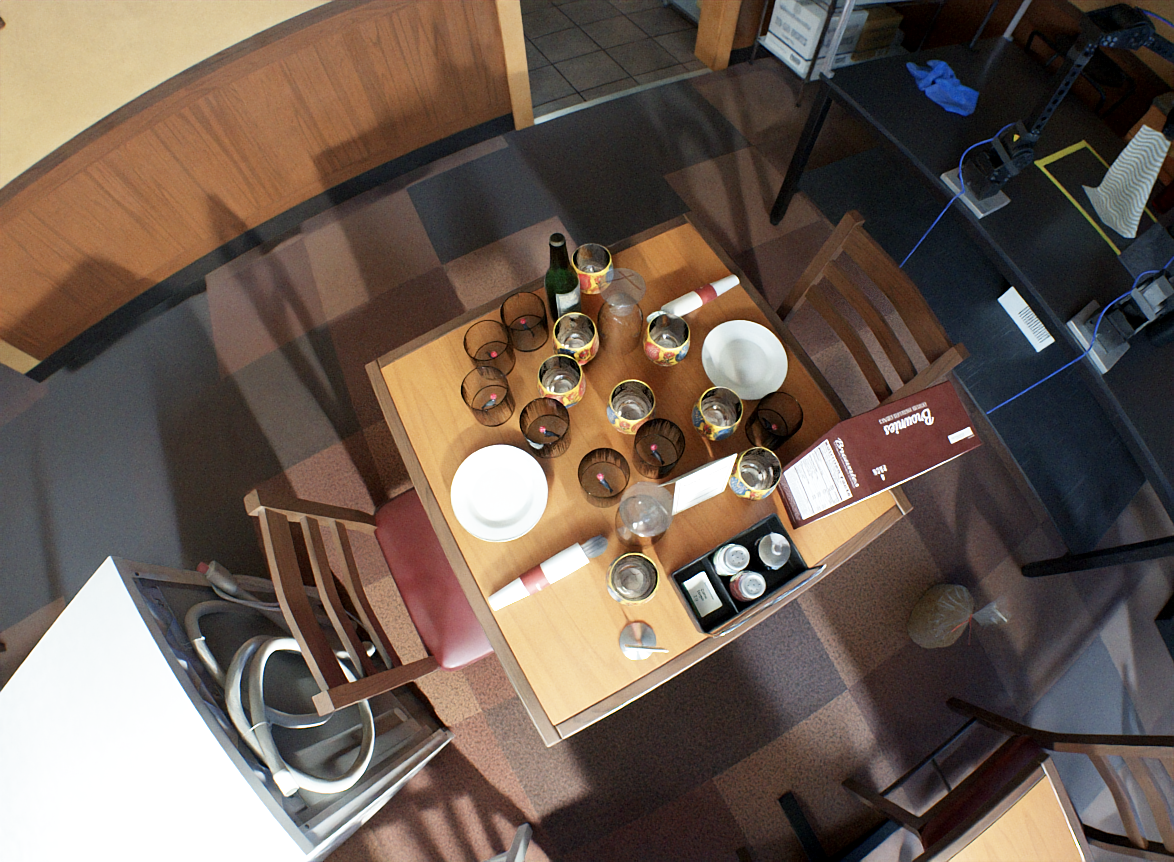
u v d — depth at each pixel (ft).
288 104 5.104
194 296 6.273
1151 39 2.171
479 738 4.492
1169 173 4.244
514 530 2.725
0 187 3.617
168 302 6.253
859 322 6.071
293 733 2.559
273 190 5.977
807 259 6.392
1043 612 4.794
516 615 2.626
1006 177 3.536
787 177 5.796
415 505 3.773
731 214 6.635
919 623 4.588
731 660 4.758
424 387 3.073
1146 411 3.154
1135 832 2.322
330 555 5.089
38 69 3.081
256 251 6.515
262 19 4.104
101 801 1.799
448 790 4.302
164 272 5.923
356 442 5.526
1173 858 2.015
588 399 3.045
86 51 3.268
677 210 6.645
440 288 6.216
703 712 4.586
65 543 5.010
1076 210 3.899
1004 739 4.330
